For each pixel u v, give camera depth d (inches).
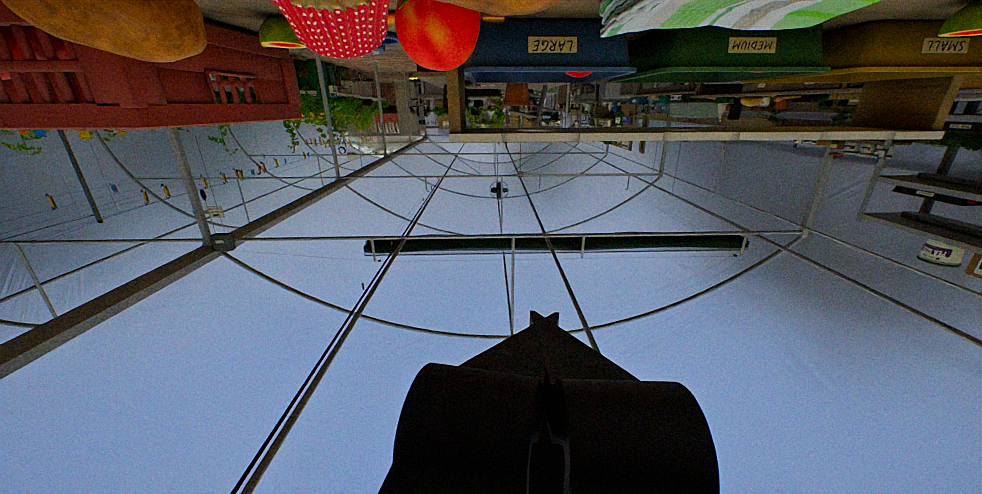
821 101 101.22
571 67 17.39
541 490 3.16
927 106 22.74
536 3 4.74
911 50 18.02
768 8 13.24
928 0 14.58
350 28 7.71
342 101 357.91
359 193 239.70
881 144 97.75
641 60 21.40
